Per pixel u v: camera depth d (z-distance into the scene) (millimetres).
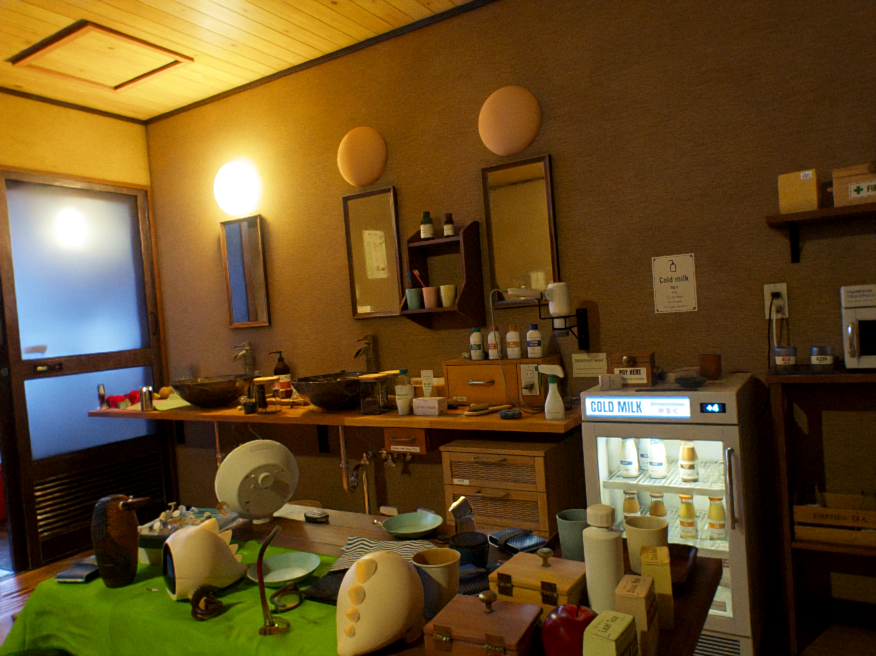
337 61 3111
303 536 1265
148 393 3267
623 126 2428
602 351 2529
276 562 1099
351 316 3173
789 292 2180
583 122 2507
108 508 1063
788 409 2205
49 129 3420
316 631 870
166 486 3936
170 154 3800
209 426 3784
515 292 2279
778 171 2172
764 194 2199
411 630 817
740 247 2249
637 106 2397
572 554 1010
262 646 836
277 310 3433
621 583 754
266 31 2841
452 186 2828
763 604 2144
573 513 1062
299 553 1111
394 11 2746
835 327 2118
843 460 2131
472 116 2754
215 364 3720
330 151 3171
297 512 1430
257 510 1352
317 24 2812
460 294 2609
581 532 1002
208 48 2968
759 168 2201
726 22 2224
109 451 3641
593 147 2493
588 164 2508
